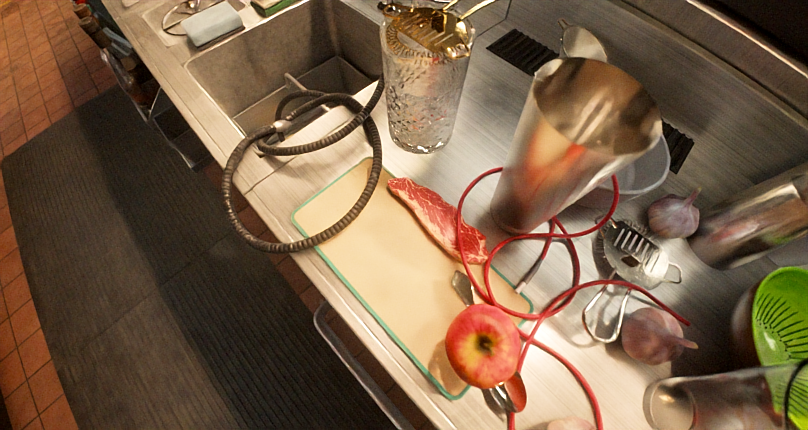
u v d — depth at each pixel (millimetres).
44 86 1539
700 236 318
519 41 469
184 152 649
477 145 387
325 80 675
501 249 327
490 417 260
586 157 180
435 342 284
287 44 561
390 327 289
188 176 1265
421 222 330
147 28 497
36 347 951
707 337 287
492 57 462
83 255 1104
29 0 2008
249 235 328
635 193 295
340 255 319
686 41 343
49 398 883
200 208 1201
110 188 1238
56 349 950
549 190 229
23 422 843
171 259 1107
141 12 521
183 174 1271
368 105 381
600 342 267
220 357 966
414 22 273
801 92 288
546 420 258
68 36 1746
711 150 392
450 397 264
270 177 363
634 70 408
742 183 372
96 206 1199
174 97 421
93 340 971
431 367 274
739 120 343
